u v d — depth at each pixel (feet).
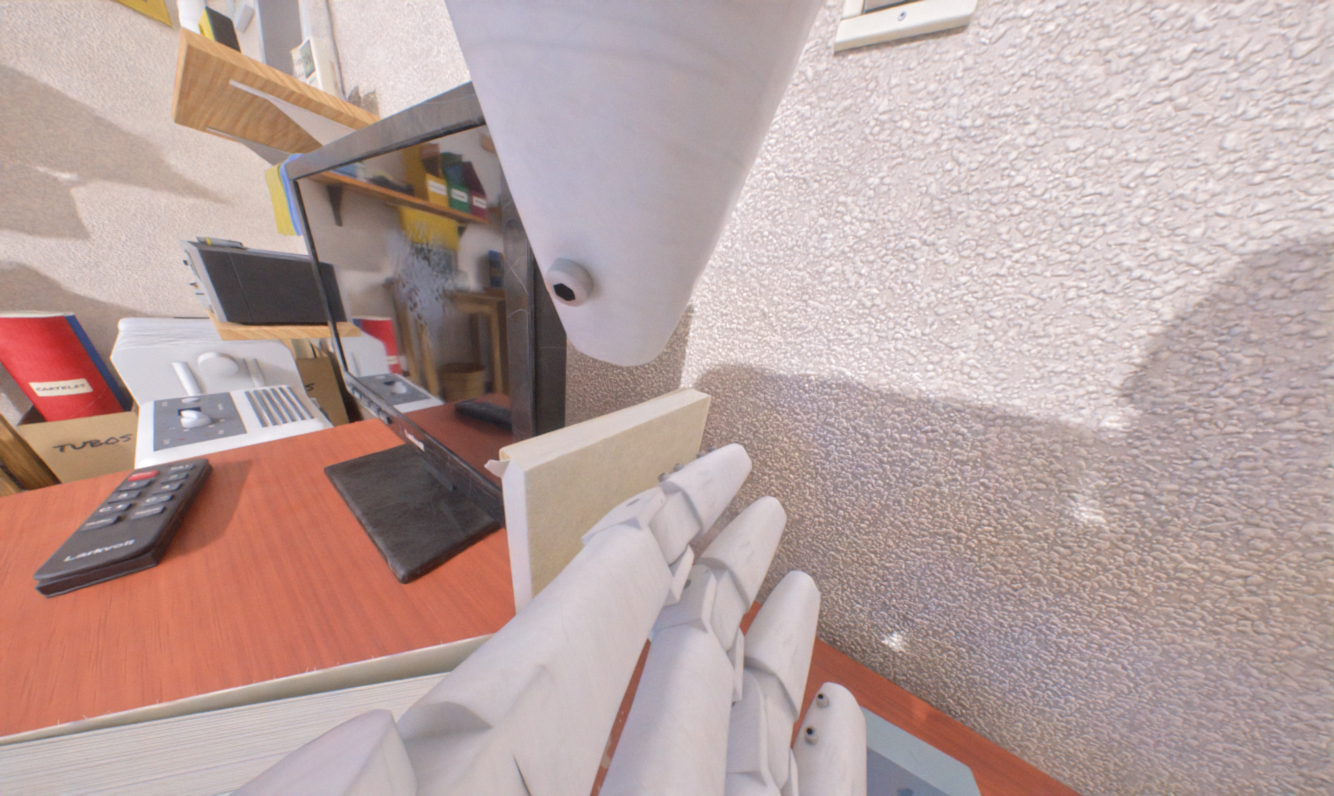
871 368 0.783
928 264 0.668
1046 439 0.638
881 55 0.616
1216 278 0.475
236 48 1.256
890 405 0.782
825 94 0.682
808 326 0.838
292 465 1.101
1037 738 0.791
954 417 0.715
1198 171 0.458
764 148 0.777
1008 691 0.801
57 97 2.311
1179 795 0.662
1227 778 0.613
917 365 0.728
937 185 0.626
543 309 0.479
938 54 0.573
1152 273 0.509
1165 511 0.570
